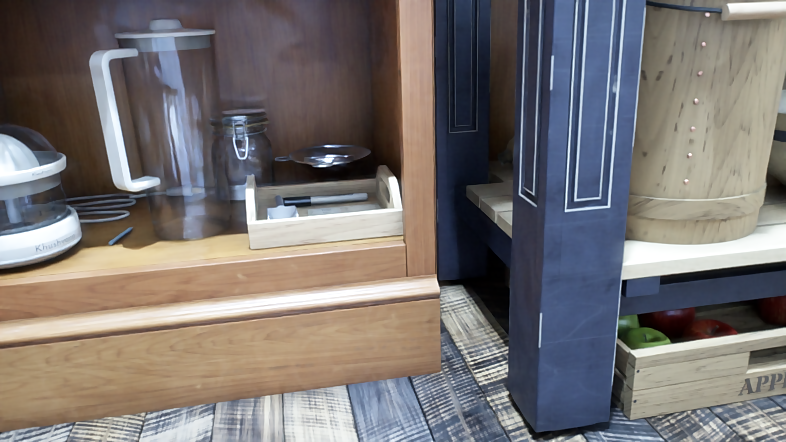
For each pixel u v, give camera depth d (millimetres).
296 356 814
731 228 729
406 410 784
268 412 789
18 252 758
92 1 987
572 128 614
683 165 699
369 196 996
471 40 994
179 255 807
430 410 782
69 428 773
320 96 1097
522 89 659
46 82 1010
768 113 699
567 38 581
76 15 989
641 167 717
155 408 799
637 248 724
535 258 667
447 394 813
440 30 979
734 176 705
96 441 747
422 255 826
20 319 752
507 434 735
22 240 758
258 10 1036
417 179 792
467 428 747
